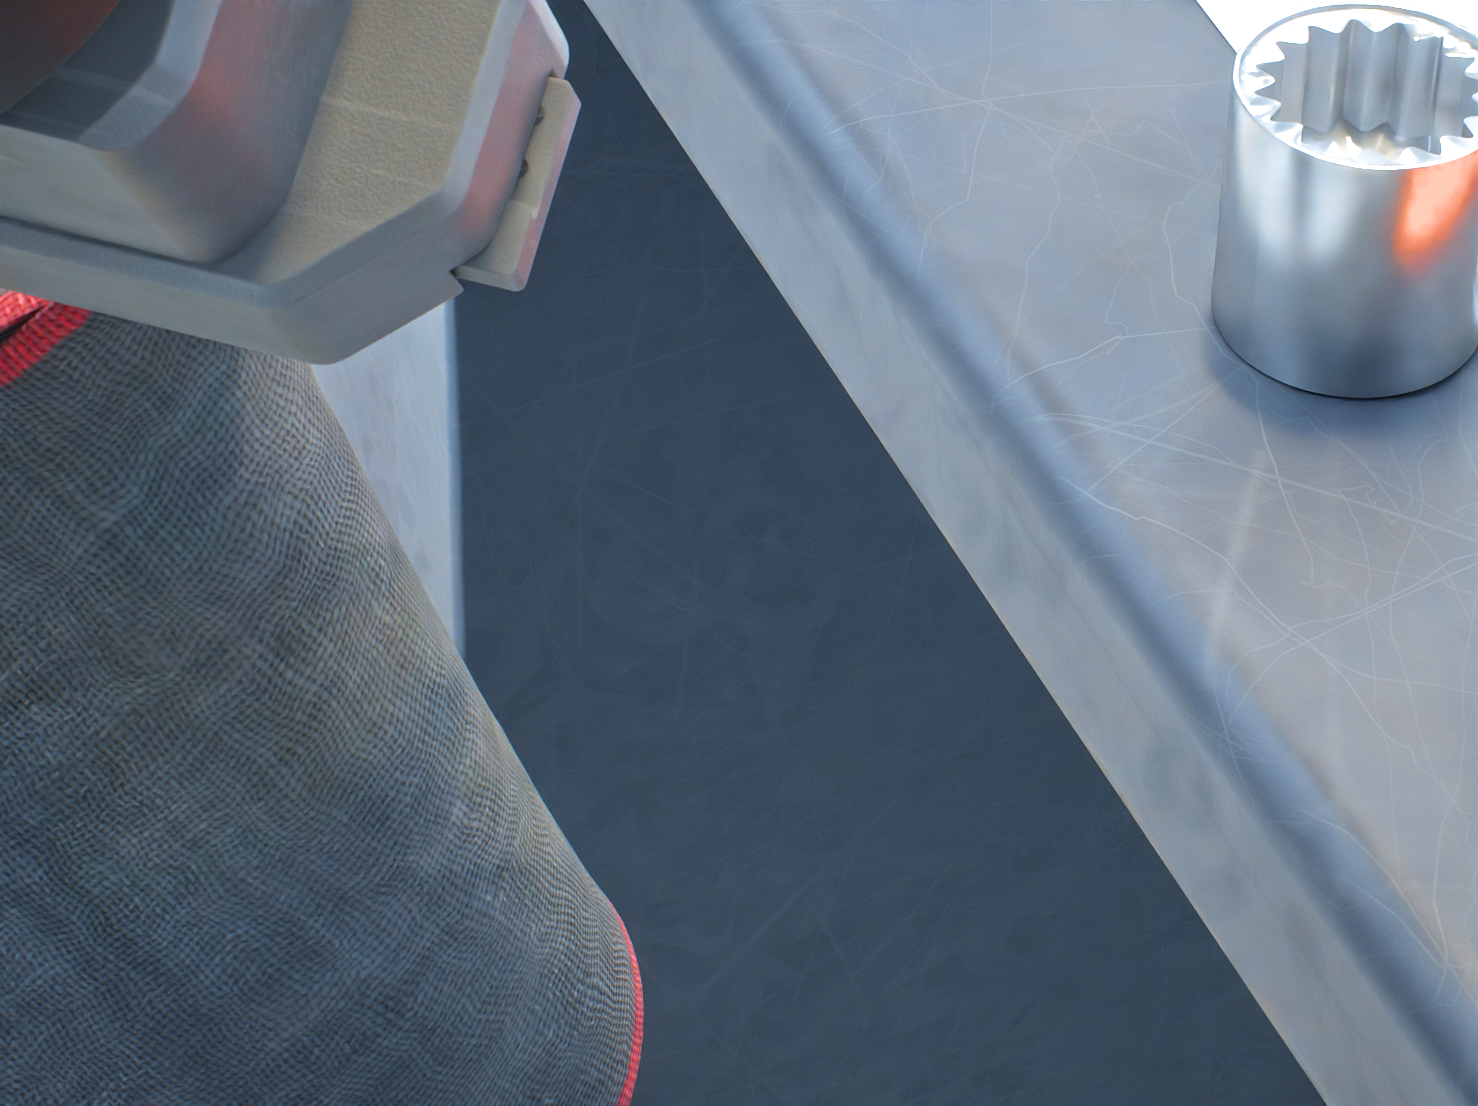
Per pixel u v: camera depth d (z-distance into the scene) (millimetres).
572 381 1061
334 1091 607
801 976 1239
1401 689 644
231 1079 599
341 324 453
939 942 1257
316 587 565
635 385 1071
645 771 1157
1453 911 610
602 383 1065
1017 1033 1300
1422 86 699
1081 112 748
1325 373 691
